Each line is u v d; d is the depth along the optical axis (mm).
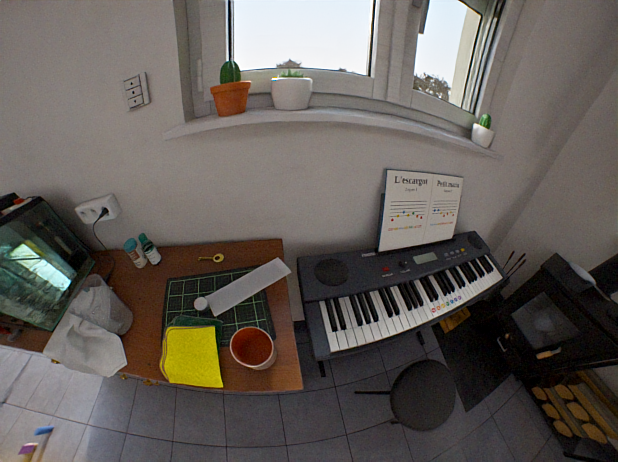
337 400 770
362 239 713
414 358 930
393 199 549
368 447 522
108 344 254
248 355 333
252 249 571
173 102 305
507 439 369
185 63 274
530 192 774
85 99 205
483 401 567
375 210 629
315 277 546
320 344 407
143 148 350
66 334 205
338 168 509
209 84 334
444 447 440
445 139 403
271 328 388
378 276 549
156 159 383
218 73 321
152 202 459
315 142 451
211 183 471
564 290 380
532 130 440
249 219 571
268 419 663
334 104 446
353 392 805
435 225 622
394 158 508
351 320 464
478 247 636
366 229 682
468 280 531
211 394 728
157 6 150
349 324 455
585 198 446
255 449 512
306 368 938
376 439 552
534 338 541
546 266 491
